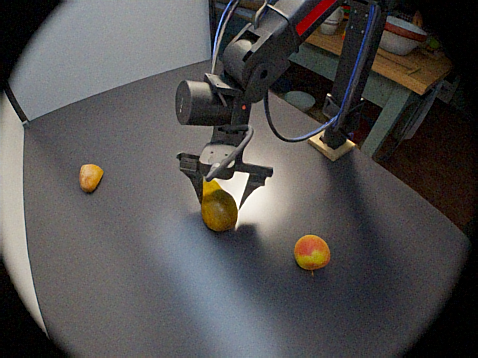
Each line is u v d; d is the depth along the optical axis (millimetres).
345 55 383
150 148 573
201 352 295
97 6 580
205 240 411
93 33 628
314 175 520
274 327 319
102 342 294
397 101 880
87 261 376
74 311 319
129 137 601
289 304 341
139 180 502
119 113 677
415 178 1598
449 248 394
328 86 2499
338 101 451
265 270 377
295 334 312
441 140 1929
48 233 407
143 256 388
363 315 326
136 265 377
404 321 314
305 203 469
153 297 344
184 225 431
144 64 801
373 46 347
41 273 353
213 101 288
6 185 402
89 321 312
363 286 357
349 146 566
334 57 1036
